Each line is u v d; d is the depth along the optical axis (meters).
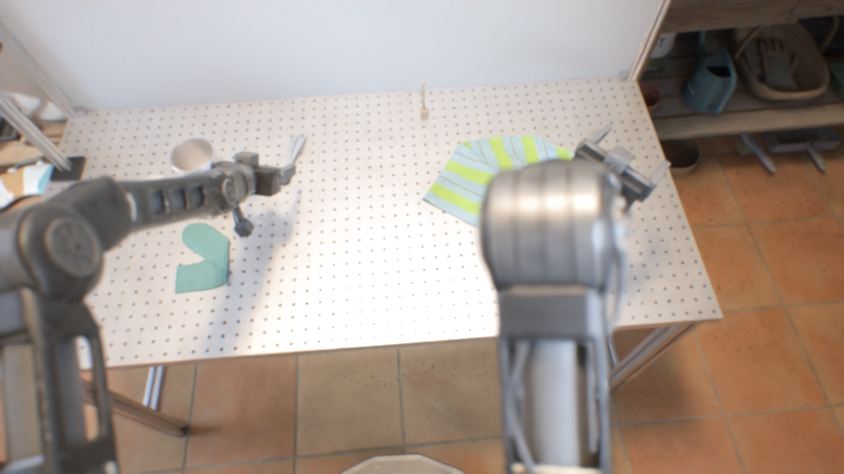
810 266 1.850
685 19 1.349
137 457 1.578
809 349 1.708
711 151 2.100
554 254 0.343
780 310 1.774
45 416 0.420
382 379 1.679
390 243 1.059
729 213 1.959
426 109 1.196
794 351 1.706
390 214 1.092
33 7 1.006
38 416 0.419
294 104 1.243
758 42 1.871
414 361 1.706
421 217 1.087
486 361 1.702
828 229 1.921
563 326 0.357
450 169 1.141
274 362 1.711
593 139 0.839
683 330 1.076
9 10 1.008
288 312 0.990
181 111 1.237
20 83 2.024
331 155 1.169
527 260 0.350
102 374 0.480
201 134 1.203
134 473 1.559
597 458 0.399
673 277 1.014
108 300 1.007
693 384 1.659
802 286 1.814
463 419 1.616
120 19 1.040
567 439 0.379
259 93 1.232
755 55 1.863
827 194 1.994
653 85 1.862
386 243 1.059
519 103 1.237
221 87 1.208
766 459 1.552
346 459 1.566
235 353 0.954
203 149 1.071
